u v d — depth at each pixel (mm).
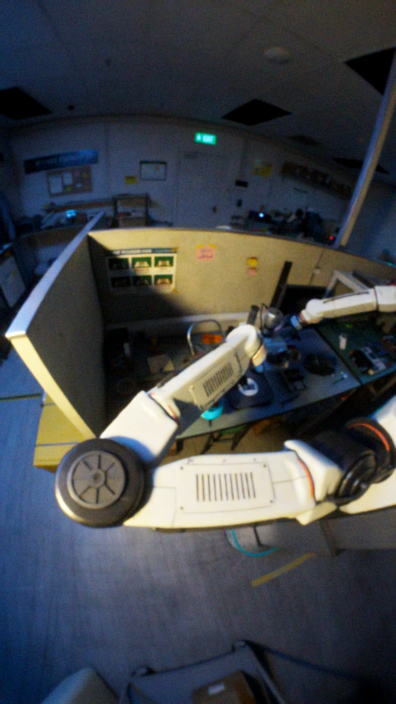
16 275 1940
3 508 867
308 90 875
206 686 313
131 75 928
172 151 2532
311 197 3556
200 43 556
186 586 777
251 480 223
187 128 2280
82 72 759
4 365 1681
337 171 3073
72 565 759
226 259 887
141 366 919
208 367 343
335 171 3106
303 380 936
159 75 960
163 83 1107
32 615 484
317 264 1017
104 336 919
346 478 224
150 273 841
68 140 1943
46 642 398
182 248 800
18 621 430
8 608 461
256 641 540
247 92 1163
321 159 2868
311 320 811
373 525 284
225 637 566
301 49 458
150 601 695
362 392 1903
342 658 377
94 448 207
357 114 940
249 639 552
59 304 402
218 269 917
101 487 177
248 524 222
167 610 668
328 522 418
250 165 2926
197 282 942
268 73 790
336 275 1069
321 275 1086
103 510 163
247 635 570
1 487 956
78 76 799
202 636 570
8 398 1439
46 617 502
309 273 1056
